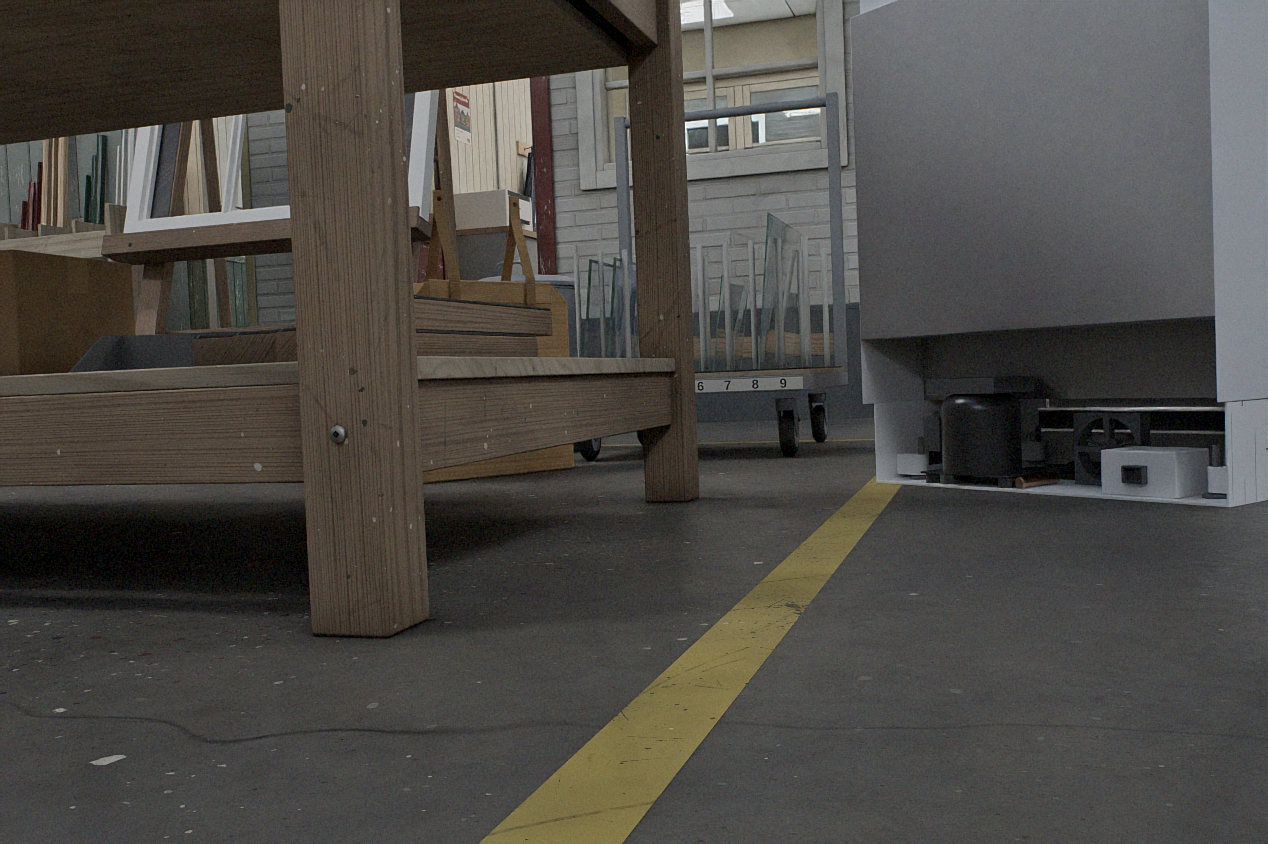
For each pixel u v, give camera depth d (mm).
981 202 1689
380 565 885
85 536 1627
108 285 1879
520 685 736
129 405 977
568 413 1324
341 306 884
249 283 5166
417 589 931
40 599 1127
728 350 2681
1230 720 608
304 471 901
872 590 1001
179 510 1938
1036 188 1611
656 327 1745
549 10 1480
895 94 1811
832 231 3027
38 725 690
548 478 2269
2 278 1692
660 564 1184
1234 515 1368
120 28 1482
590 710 674
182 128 3383
